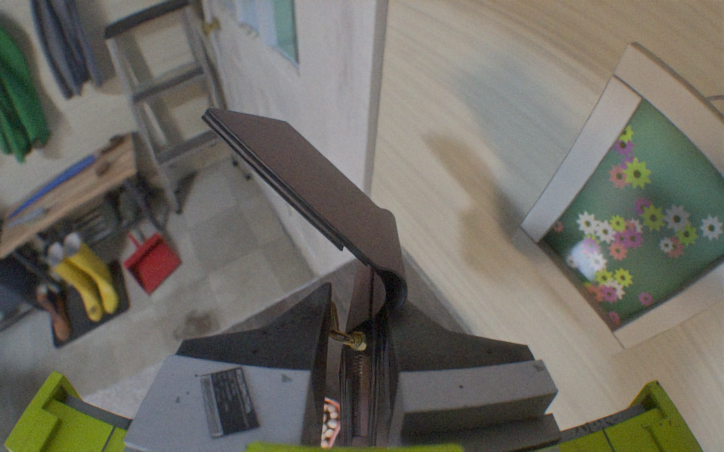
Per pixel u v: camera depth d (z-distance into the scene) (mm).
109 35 884
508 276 320
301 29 466
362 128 415
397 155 408
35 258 1254
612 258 190
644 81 116
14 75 705
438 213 387
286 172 105
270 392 62
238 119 110
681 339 151
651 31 108
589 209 195
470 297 405
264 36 655
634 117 138
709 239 115
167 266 1429
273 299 1379
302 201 99
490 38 210
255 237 1556
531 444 57
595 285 212
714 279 110
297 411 58
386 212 183
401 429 62
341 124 464
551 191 209
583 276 221
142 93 1166
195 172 1789
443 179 349
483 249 340
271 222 1610
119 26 912
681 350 152
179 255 1472
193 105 1504
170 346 1210
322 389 92
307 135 673
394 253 119
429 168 362
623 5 115
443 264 430
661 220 144
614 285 194
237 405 58
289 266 1476
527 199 256
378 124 412
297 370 69
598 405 252
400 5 269
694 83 100
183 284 1386
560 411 316
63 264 1050
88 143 1227
